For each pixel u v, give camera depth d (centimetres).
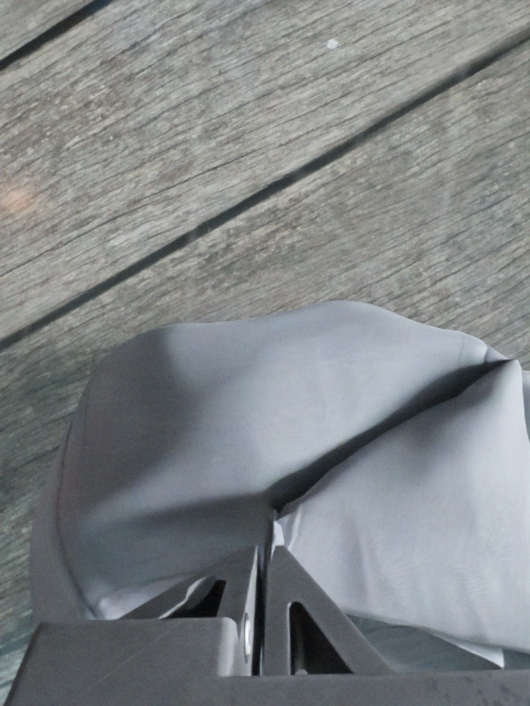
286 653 10.0
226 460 14.0
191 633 7.8
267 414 14.1
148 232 18.8
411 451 14.2
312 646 11.2
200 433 14.1
